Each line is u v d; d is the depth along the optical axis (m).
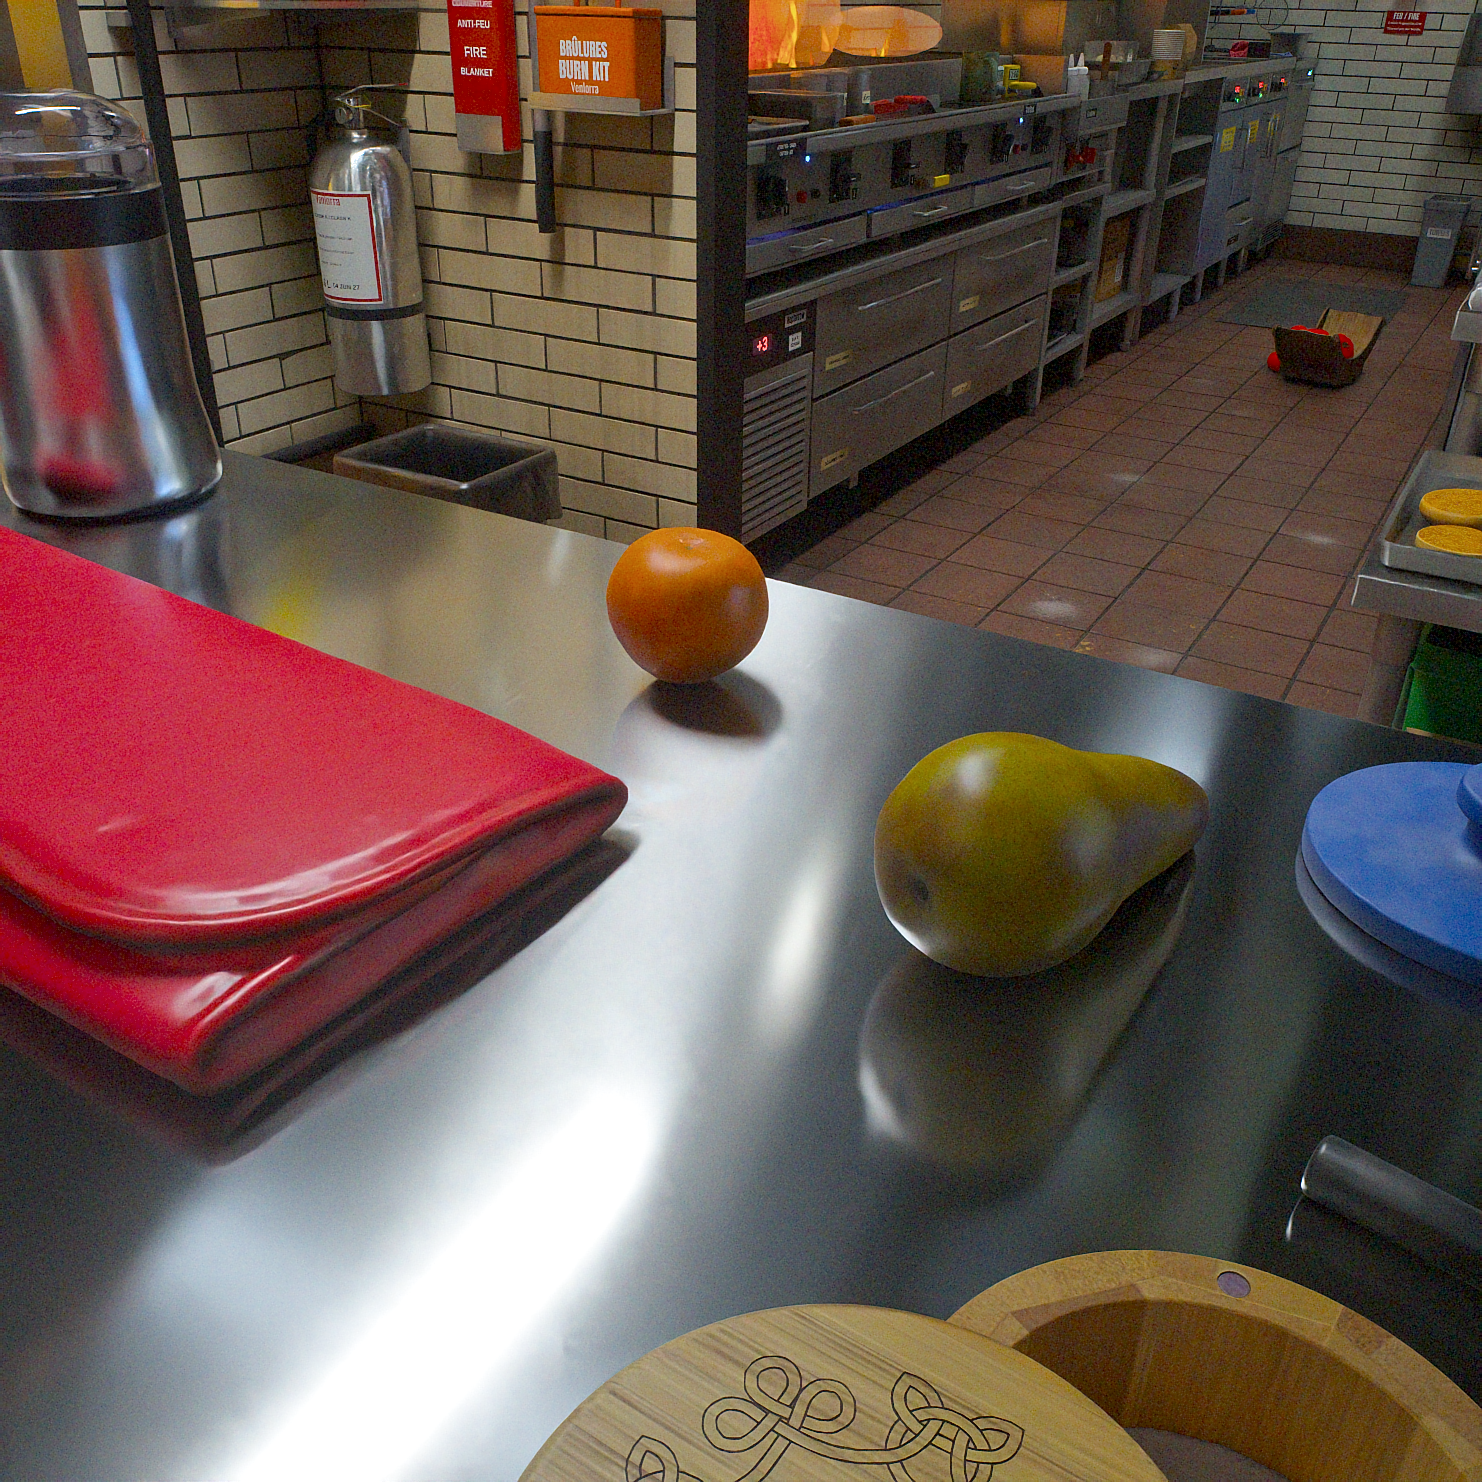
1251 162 5.637
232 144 2.407
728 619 0.460
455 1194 0.286
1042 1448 0.170
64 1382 0.246
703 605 0.456
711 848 0.403
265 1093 0.311
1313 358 4.400
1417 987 0.352
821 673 0.506
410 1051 0.324
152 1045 0.300
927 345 3.276
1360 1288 0.269
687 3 2.113
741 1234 0.279
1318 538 3.232
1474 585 1.526
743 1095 0.313
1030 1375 0.179
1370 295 5.852
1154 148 4.536
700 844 0.404
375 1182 0.289
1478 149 6.068
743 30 2.169
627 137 2.261
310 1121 0.304
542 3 2.193
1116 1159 0.298
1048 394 4.336
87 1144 0.297
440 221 2.528
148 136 2.264
